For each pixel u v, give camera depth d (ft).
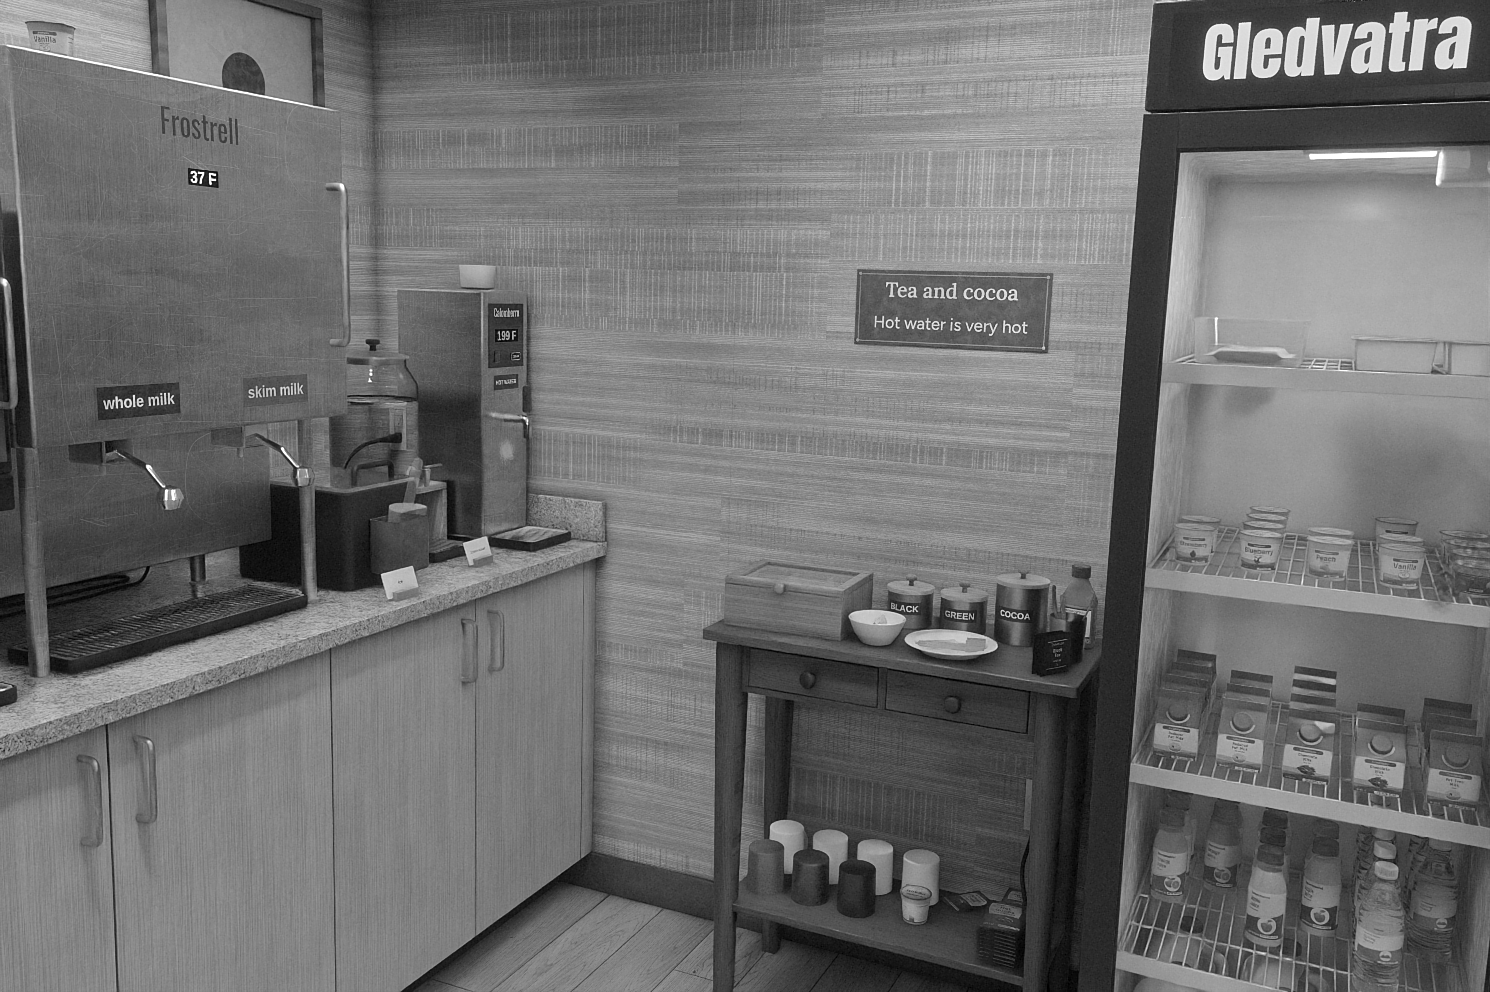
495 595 9.087
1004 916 8.275
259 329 7.229
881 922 8.708
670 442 9.888
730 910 8.893
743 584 8.609
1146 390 6.202
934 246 8.811
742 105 9.272
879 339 9.055
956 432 8.918
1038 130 8.420
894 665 8.017
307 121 7.418
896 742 9.418
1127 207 8.249
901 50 8.732
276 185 7.249
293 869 7.512
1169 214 6.055
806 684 8.315
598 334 10.033
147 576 8.640
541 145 10.025
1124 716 6.455
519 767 9.577
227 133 6.908
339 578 8.348
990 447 8.830
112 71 6.256
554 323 10.190
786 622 8.516
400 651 8.197
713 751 10.090
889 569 9.262
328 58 10.152
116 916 6.421
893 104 8.803
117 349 6.414
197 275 6.812
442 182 10.464
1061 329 8.523
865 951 9.713
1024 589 8.306
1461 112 5.517
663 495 9.976
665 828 10.375
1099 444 8.517
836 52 8.925
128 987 6.531
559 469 10.353
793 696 8.492
